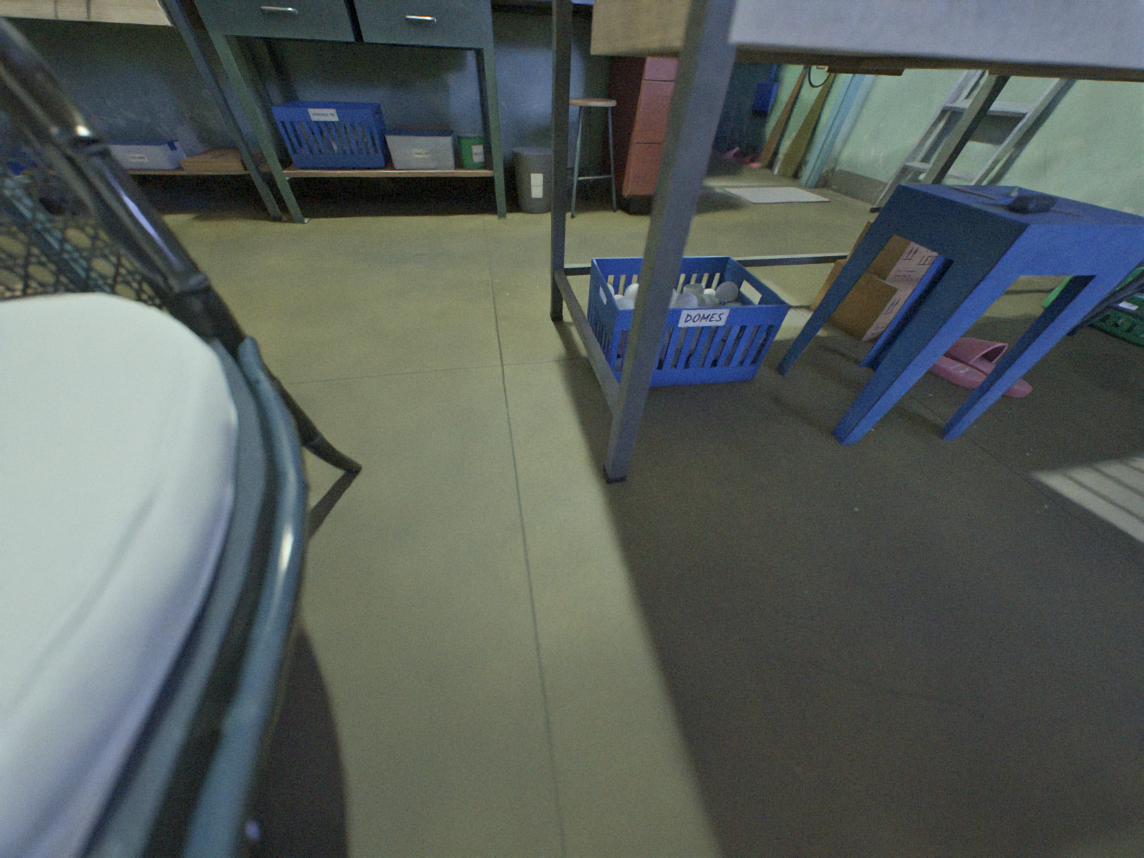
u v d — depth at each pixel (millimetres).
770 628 526
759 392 920
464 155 1743
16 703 131
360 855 364
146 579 173
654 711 453
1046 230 505
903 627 533
